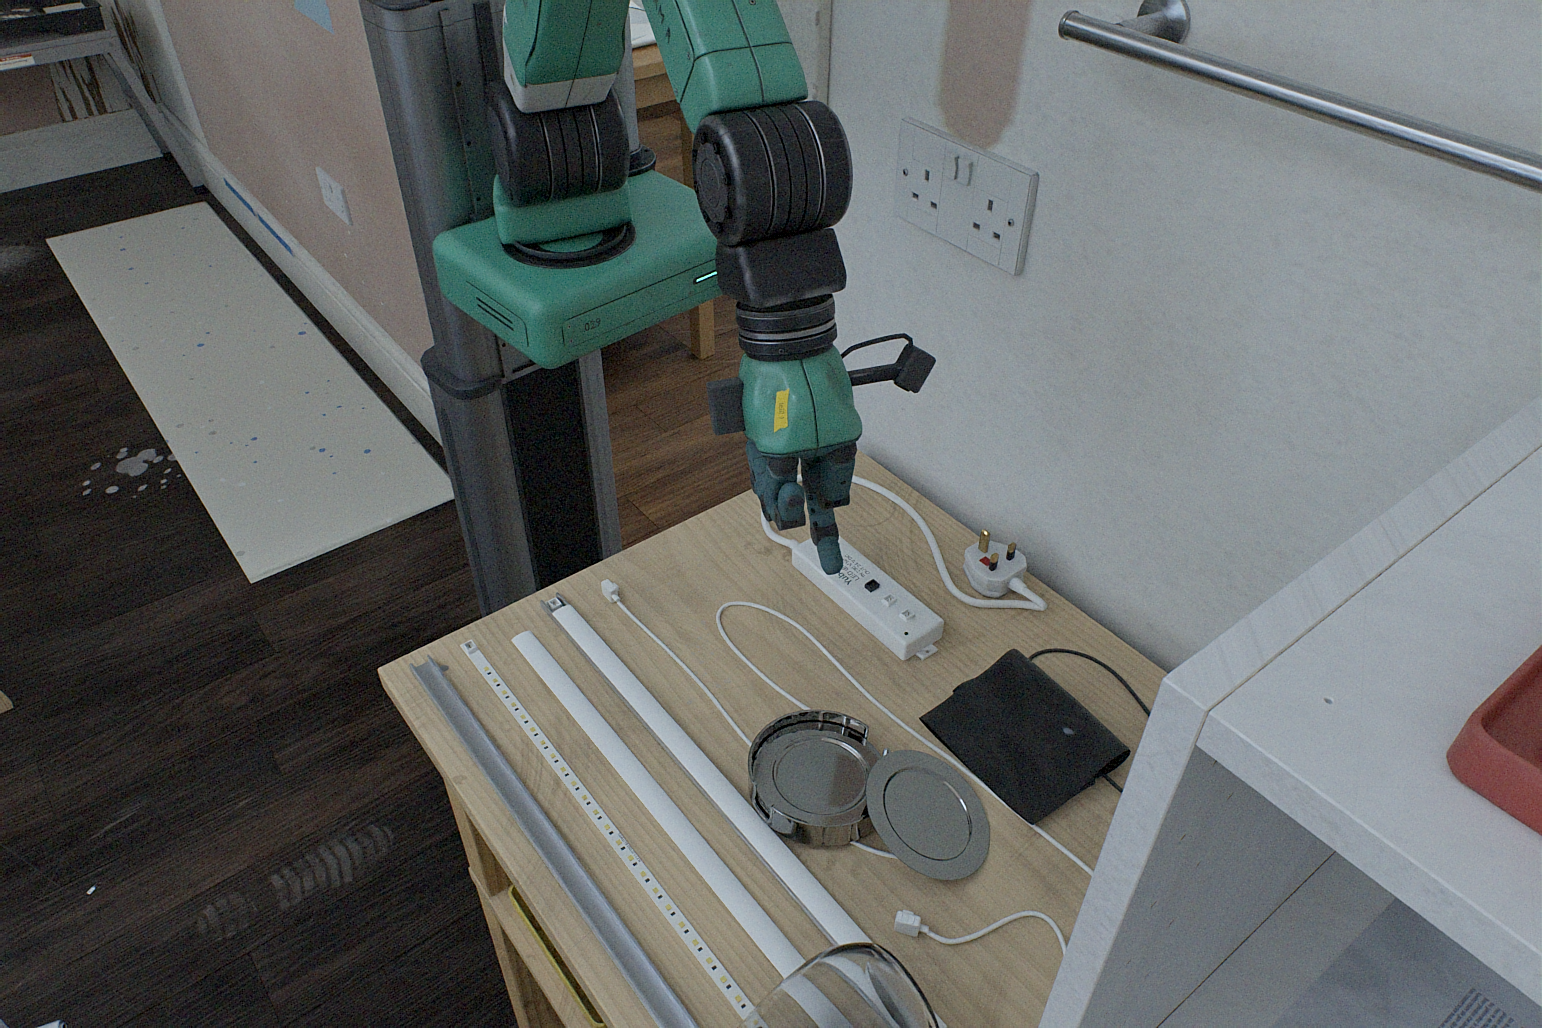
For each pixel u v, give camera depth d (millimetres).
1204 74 630
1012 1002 692
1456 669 377
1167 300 787
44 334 2806
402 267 2223
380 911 1599
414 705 871
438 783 1769
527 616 947
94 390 2615
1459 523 436
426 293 1252
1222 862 519
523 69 929
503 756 834
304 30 2122
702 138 605
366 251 2387
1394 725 358
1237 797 463
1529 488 453
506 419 1334
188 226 3272
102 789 1756
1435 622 394
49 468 2385
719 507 1061
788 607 958
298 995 1503
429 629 2029
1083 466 919
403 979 1521
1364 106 572
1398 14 595
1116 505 906
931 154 904
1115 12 730
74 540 2208
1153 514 878
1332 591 406
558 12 852
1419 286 643
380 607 2071
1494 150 531
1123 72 743
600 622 942
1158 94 728
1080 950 481
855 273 1060
